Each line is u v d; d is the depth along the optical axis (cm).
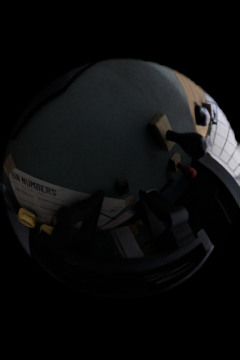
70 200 9.9
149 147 9.9
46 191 6.7
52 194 7.5
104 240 187.7
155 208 5.9
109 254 159.1
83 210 5.4
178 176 26.1
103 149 7.5
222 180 6.8
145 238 120.5
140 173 12.9
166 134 7.1
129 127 6.9
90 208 6.5
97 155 7.7
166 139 7.8
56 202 8.7
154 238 5.4
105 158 8.4
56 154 5.2
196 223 62.1
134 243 199.3
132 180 13.2
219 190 9.5
